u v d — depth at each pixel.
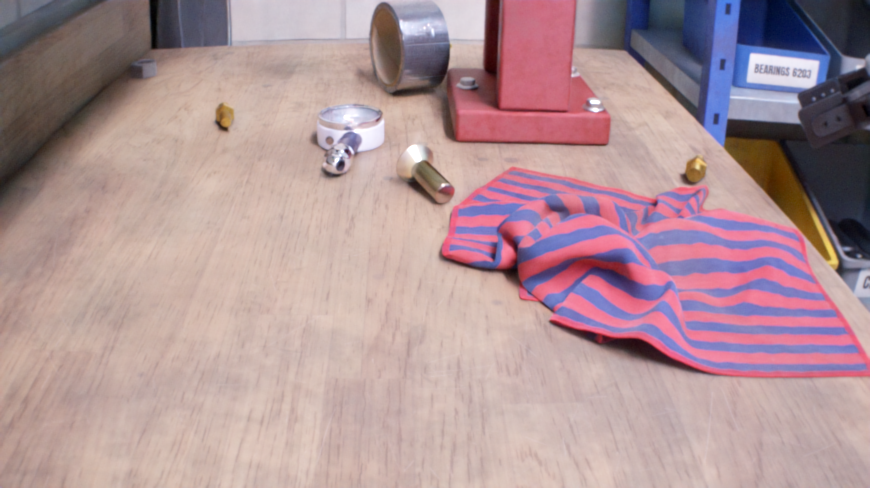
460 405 0.398
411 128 0.760
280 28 1.452
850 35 1.325
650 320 0.436
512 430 0.382
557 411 0.395
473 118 0.716
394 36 0.886
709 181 0.669
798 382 0.414
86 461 0.344
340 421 0.384
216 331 0.449
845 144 1.464
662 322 0.436
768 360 0.431
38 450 0.347
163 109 0.811
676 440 0.374
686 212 0.557
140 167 0.666
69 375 0.402
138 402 0.387
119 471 0.341
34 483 0.326
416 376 0.419
